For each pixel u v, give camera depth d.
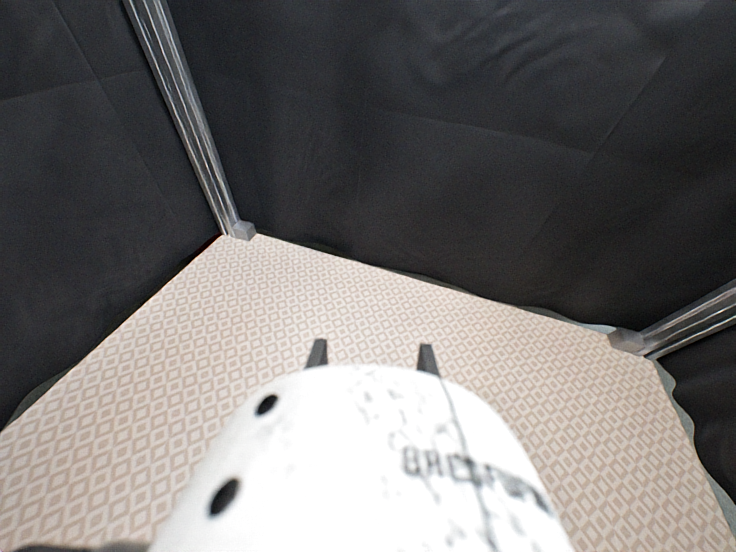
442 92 0.367
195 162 0.527
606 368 0.524
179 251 0.592
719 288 0.433
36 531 0.309
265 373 0.455
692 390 0.470
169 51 0.399
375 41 0.350
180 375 0.439
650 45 0.283
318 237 0.672
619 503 0.380
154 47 0.399
